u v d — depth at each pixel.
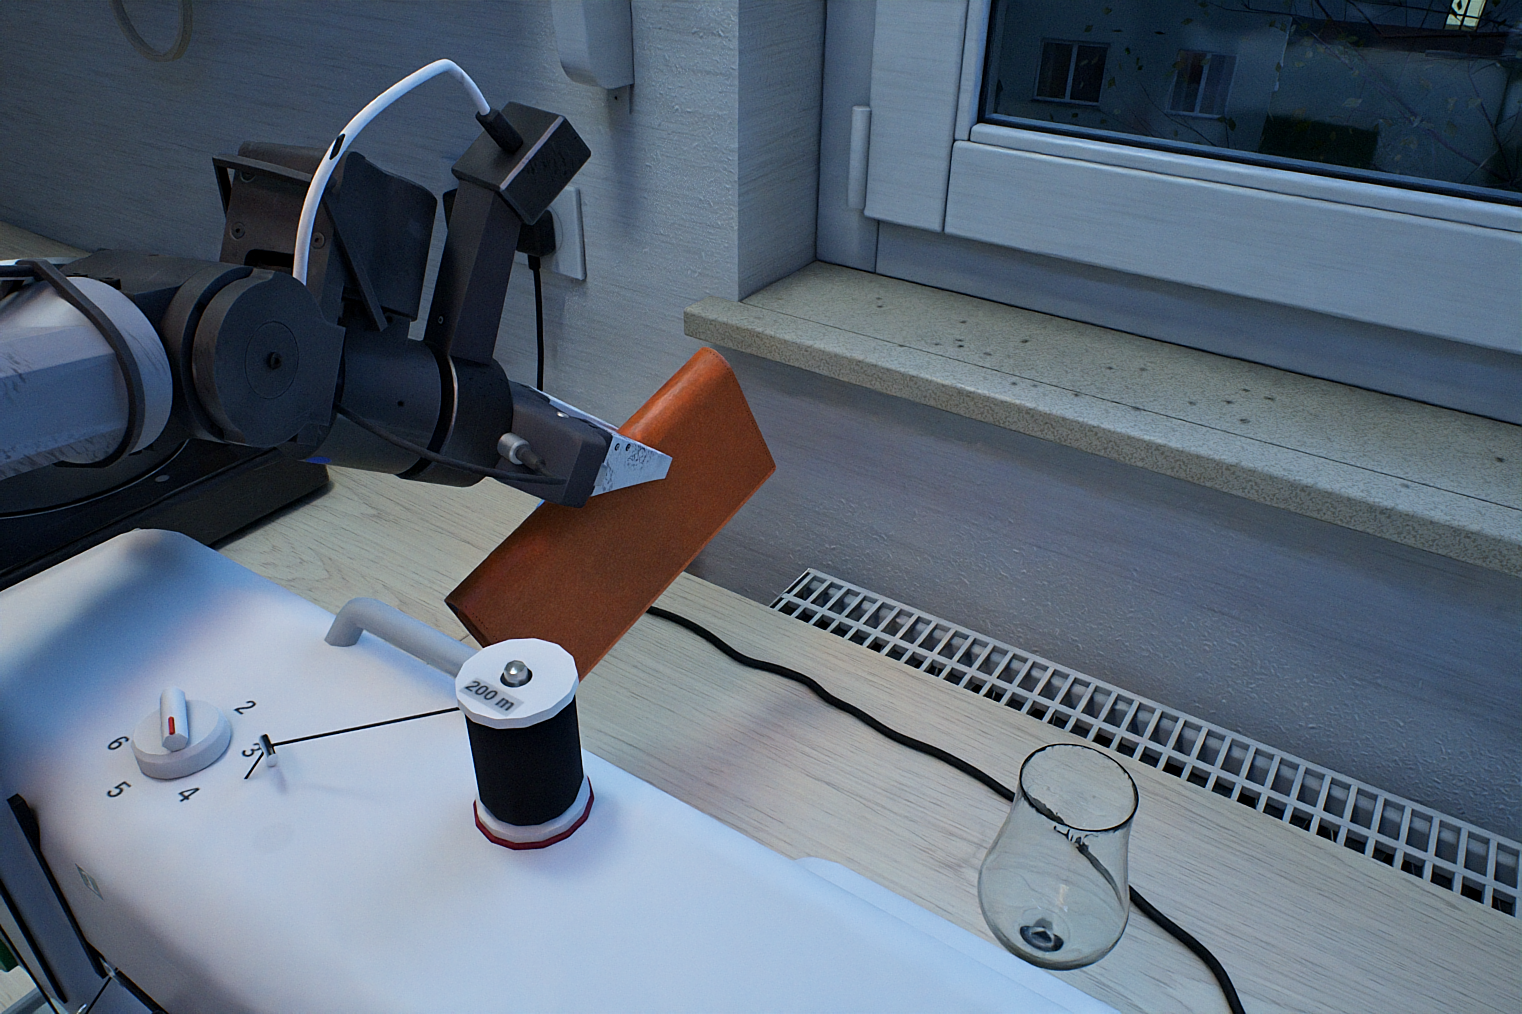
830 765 0.696
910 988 0.245
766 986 0.245
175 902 0.267
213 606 0.358
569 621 0.560
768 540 1.005
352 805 0.287
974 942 0.271
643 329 0.974
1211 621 0.789
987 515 0.857
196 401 0.338
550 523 0.537
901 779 0.687
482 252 0.450
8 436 0.280
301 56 1.065
